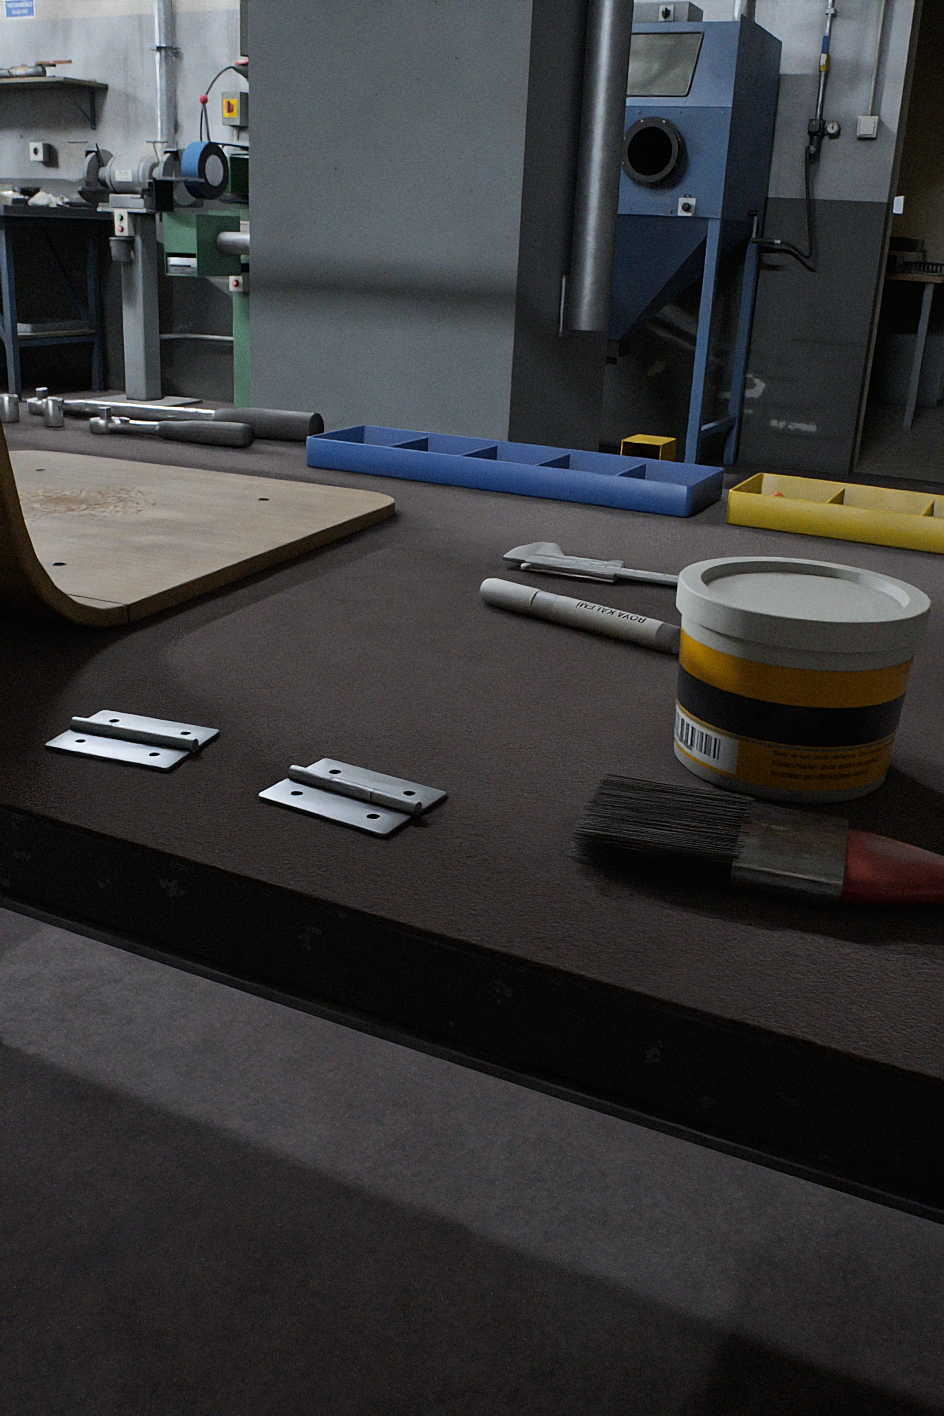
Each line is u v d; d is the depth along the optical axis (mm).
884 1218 1092
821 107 4447
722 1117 377
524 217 2671
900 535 963
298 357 2994
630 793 475
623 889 436
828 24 4348
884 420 6558
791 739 497
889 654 490
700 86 4050
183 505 941
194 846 452
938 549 954
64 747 525
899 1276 1029
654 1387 918
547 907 422
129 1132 1155
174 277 5922
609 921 415
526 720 585
